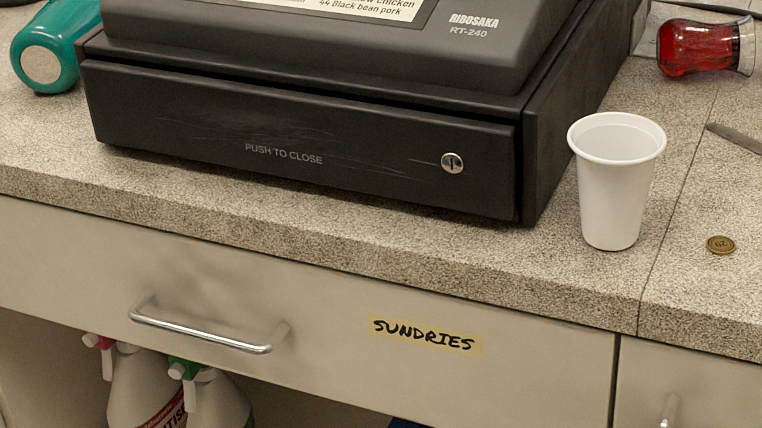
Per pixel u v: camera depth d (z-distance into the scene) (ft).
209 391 4.032
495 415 2.924
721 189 2.828
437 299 2.771
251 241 2.922
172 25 2.917
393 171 2.750
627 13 3.316
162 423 4.354
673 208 2.776
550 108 2.640
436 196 2.738
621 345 2.606
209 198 2.956
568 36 2.852
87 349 4.522
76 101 3.469
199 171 3.072
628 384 2.666
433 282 2.730
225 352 3.257
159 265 3.156
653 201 2.805
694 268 2.570
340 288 2.896
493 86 2.609
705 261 2.589
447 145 2.635
